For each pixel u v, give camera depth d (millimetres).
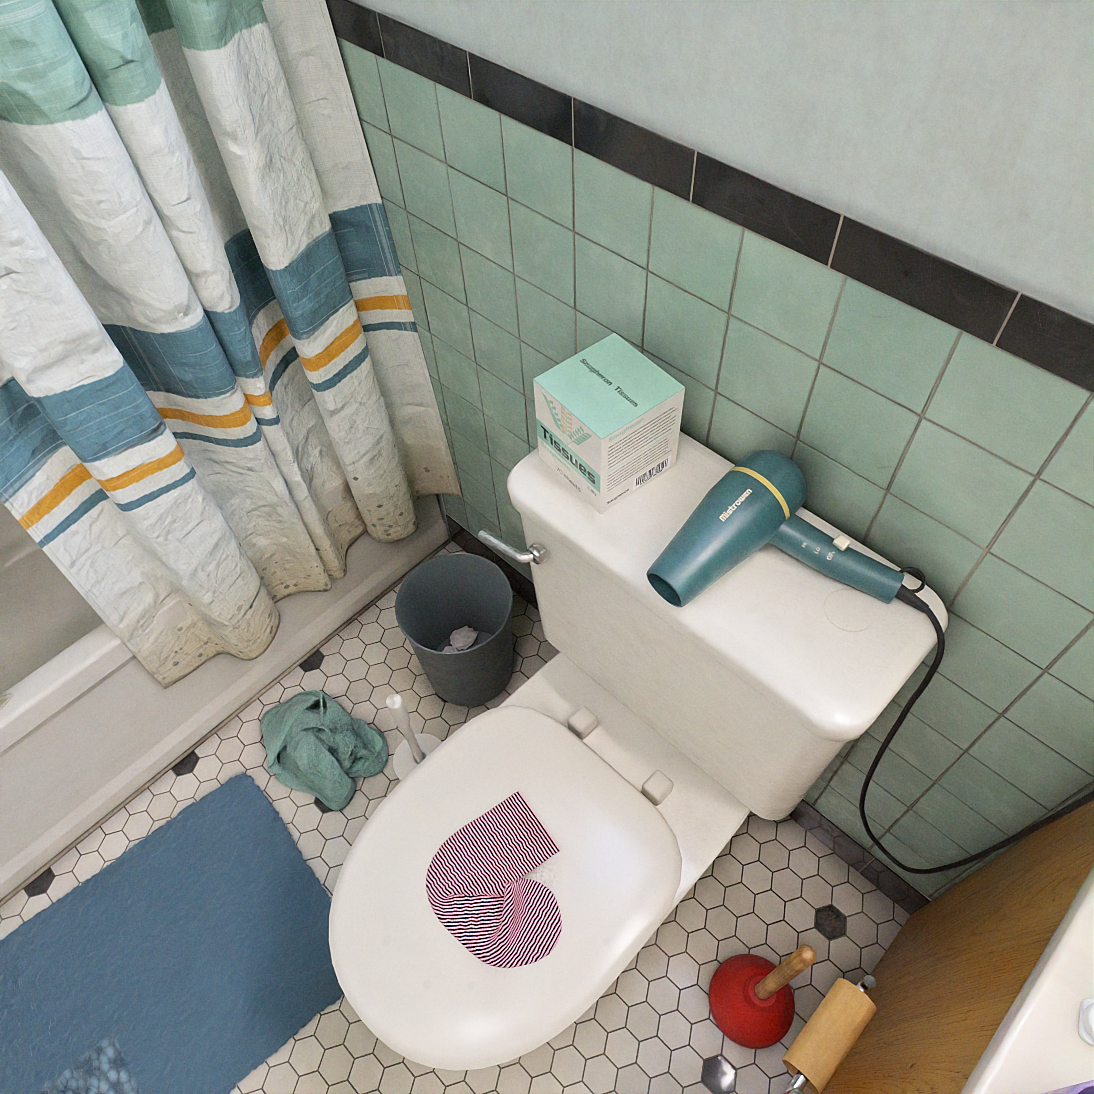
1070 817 900
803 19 613
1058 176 557
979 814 1077
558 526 935
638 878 1039
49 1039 1346
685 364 938
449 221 1099
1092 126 526
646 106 764
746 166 727
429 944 1004
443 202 1082
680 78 720
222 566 1321
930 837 1198
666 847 1061
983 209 606
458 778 1123
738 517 831
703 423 981
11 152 878
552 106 832
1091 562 718
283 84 1004
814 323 772
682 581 821
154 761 1570
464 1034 950
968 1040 694
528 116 865
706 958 1376
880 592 833
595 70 780
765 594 865
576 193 892
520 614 1774
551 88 820
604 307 978
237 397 1156
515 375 1227
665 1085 1277
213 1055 1320
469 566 1573
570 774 1118
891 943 1372
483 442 1449
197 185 960
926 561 860
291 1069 1311
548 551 1016
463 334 1261
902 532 859
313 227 1128
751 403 901
